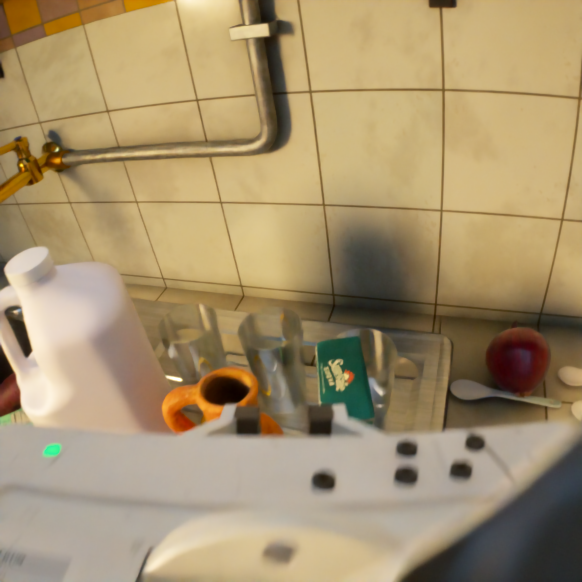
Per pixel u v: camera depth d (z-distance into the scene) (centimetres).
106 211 73.1
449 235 55.9
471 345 58.4
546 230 50.7
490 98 44.1
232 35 46.0
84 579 7.0
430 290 62.0
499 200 50.8
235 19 47.7
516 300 58.1
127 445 12.6
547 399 48.5
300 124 53.5
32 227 82.5
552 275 53.9
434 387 53.7
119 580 7.1
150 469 11.3
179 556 7.3
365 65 46.6
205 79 53.6
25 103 64.4
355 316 66.6
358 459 11.9
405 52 44.3
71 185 72.1
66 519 9.2
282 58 49.1
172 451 12.4
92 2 50.7
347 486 10.6
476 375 54.2
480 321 61.7
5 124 68.5
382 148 52.0
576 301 54.8
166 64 53.7
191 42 51.0
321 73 48.8
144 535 8.9
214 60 51.6
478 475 10.7
